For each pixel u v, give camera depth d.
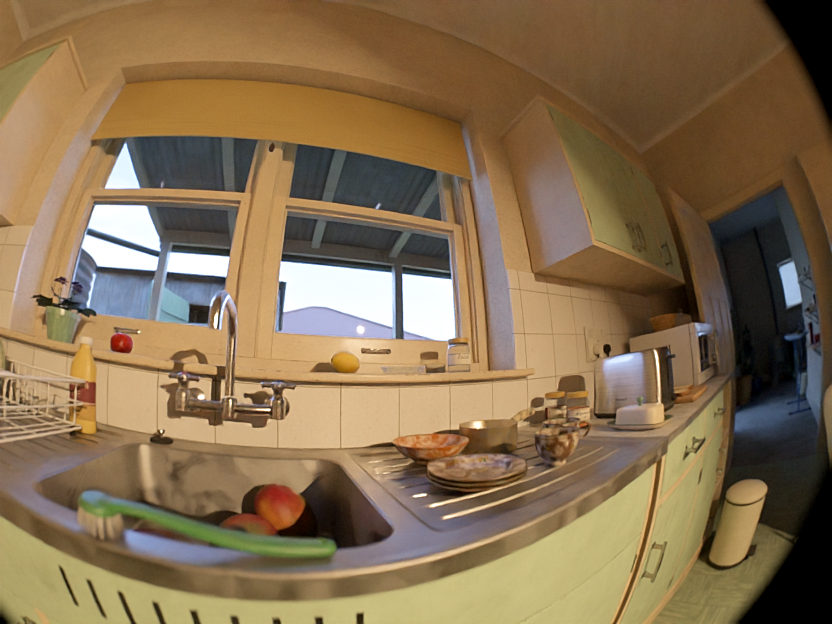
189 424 0.594
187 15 0.921
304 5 1.146
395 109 1.166
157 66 0.822
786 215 0.928
